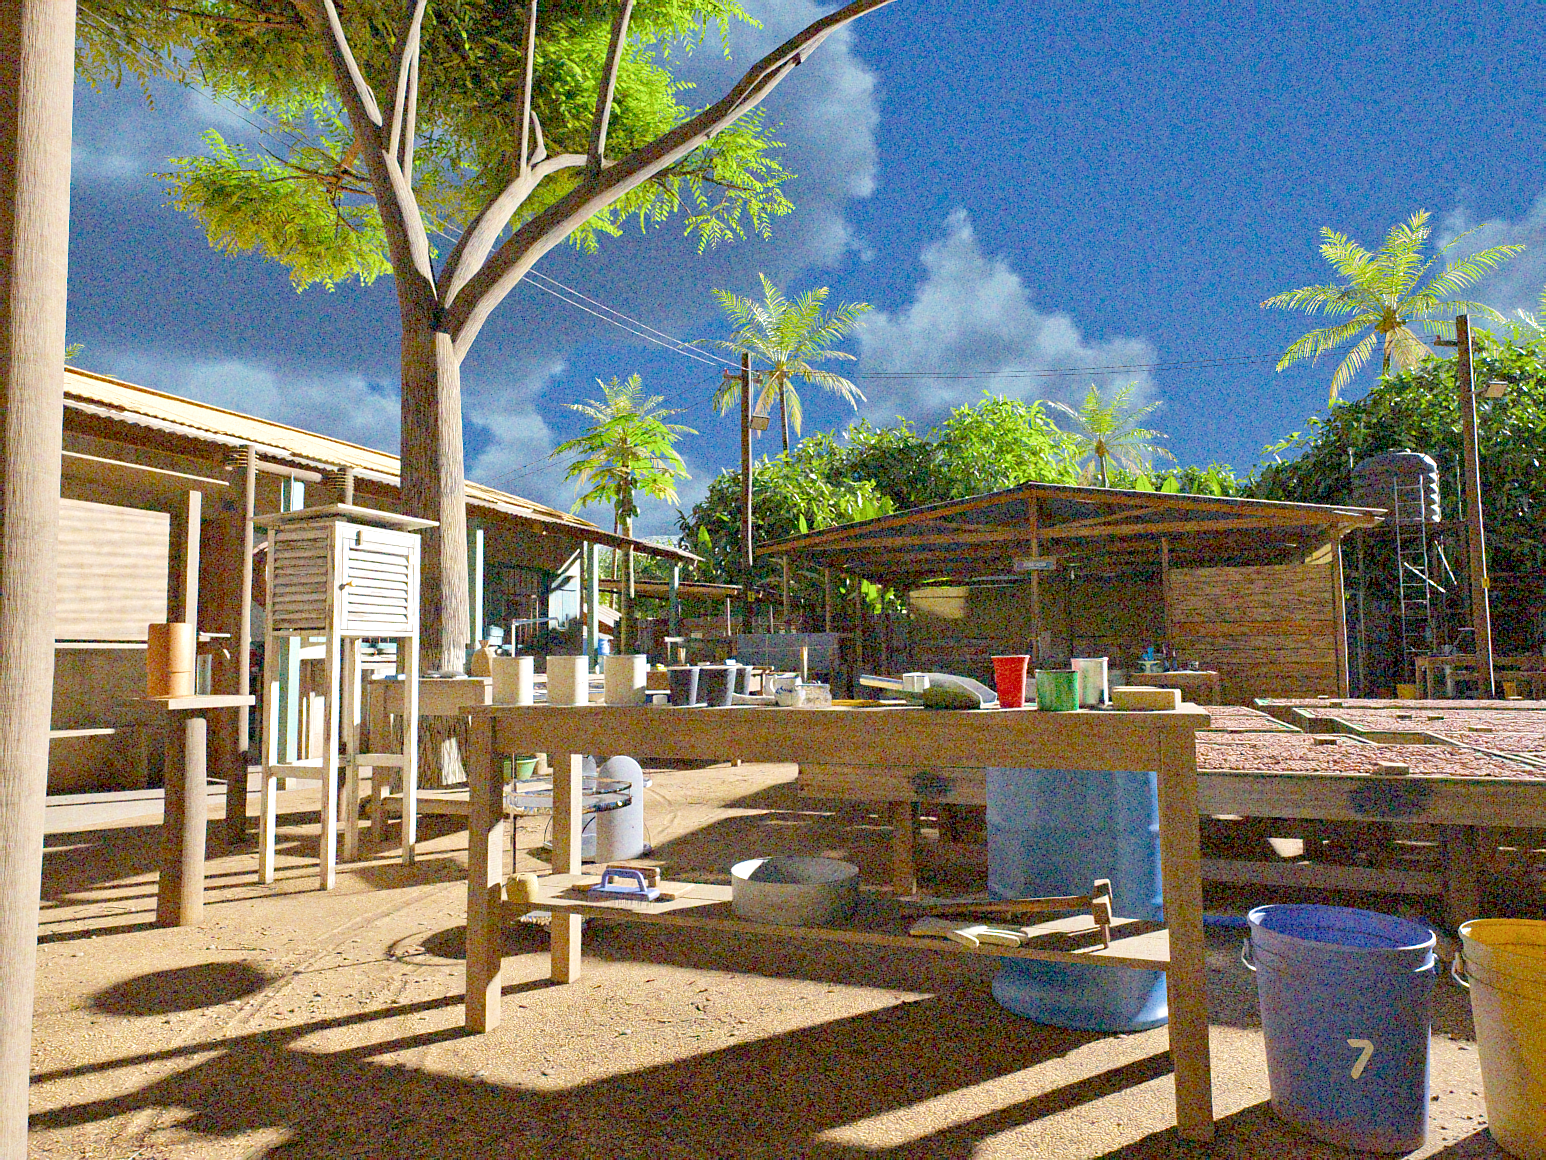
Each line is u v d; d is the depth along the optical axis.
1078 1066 2.089
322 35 6.393
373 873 4.055
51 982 2.706
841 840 4.683
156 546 4.503
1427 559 24.538
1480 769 3.179
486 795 2.347
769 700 2.234
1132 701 1.942
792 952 2.914
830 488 33.100
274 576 3.965
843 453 45.381
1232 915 3.270
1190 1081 1.773
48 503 1.083
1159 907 2.327
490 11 8.636
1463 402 11.748
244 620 4.823
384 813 4.802
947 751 1.985
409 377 5.856
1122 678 13.474
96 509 4.245
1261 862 3.279
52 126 1.102
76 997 2.582
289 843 4.744
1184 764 1.811
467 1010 2.326
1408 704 7.838
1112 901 2.291
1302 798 3.127
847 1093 1.970
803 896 2.135
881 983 2.631
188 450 6.092
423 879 3.935
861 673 15.136
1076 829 2.314
